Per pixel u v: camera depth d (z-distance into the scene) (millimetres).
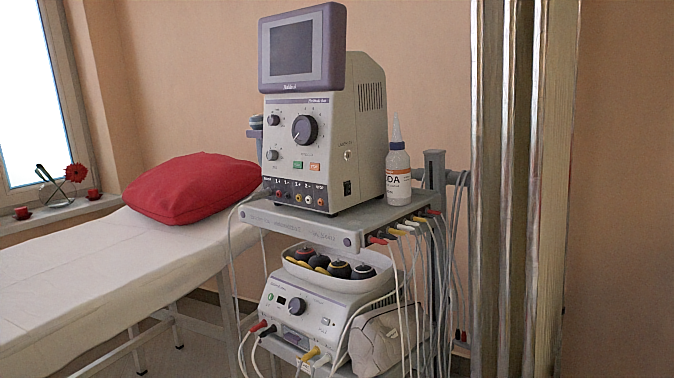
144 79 2165
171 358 1879
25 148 2089
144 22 2066
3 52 1988
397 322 933
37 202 2147
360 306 943
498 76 863
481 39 714
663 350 1282
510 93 709
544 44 669
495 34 804
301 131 852
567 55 983
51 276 1156
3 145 2019
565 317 1402
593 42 1187
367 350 869
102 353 1954
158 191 1462
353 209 918
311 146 861
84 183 2292
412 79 1469
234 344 1427
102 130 2224
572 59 1088
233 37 1815
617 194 1245
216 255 1284
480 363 860
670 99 1132
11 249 1383
